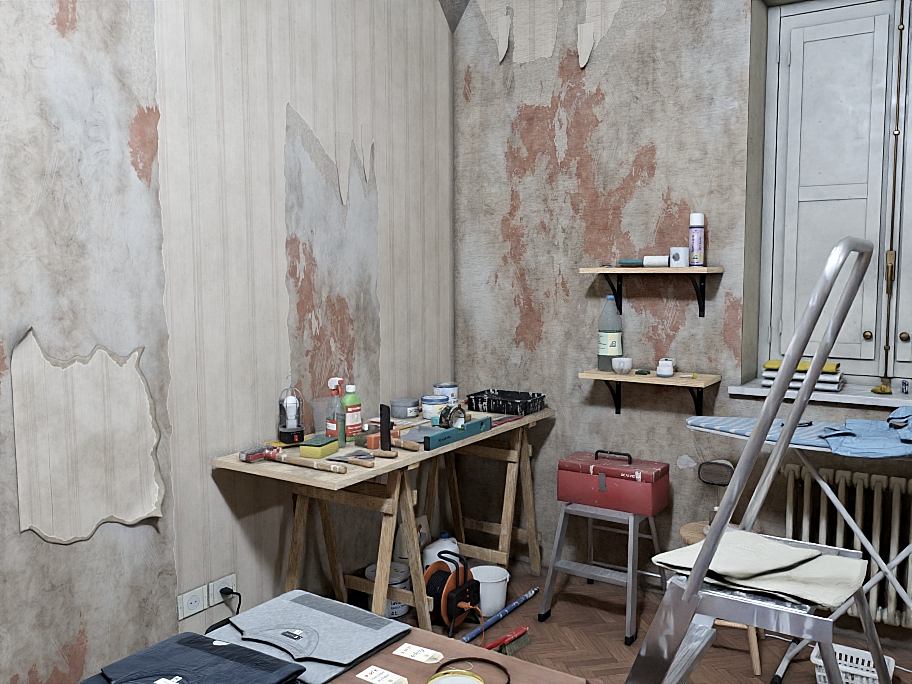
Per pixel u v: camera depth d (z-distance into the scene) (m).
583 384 3.671
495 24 3.778
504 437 3.931
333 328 3.295
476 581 3.186
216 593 2.837
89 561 2.430
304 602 1.636
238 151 2.837
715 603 1.341
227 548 2.879
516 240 3.807
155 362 2.592
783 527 3.227
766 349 3.482
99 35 2.378
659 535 3.524
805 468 3.065
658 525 3.523
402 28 3.584
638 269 3.233
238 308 2.870
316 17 3.130
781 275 3.420
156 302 2.584
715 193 3.272
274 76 2.962
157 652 1.376
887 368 3.211
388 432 2.800
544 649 3.027
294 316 3.105
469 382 4.021
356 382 3.432
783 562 1.423
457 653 1.451
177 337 2.658
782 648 3.026
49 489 2.311
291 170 3.056
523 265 3.796
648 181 3.425
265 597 3.046
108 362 2.449
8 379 2.202
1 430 2.193
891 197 3.156
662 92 3.361
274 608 1.608
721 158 3.248
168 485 2.656
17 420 2.226
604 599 3.480
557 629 3.194
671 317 3.416
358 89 3.355
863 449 2.498
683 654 1.594
